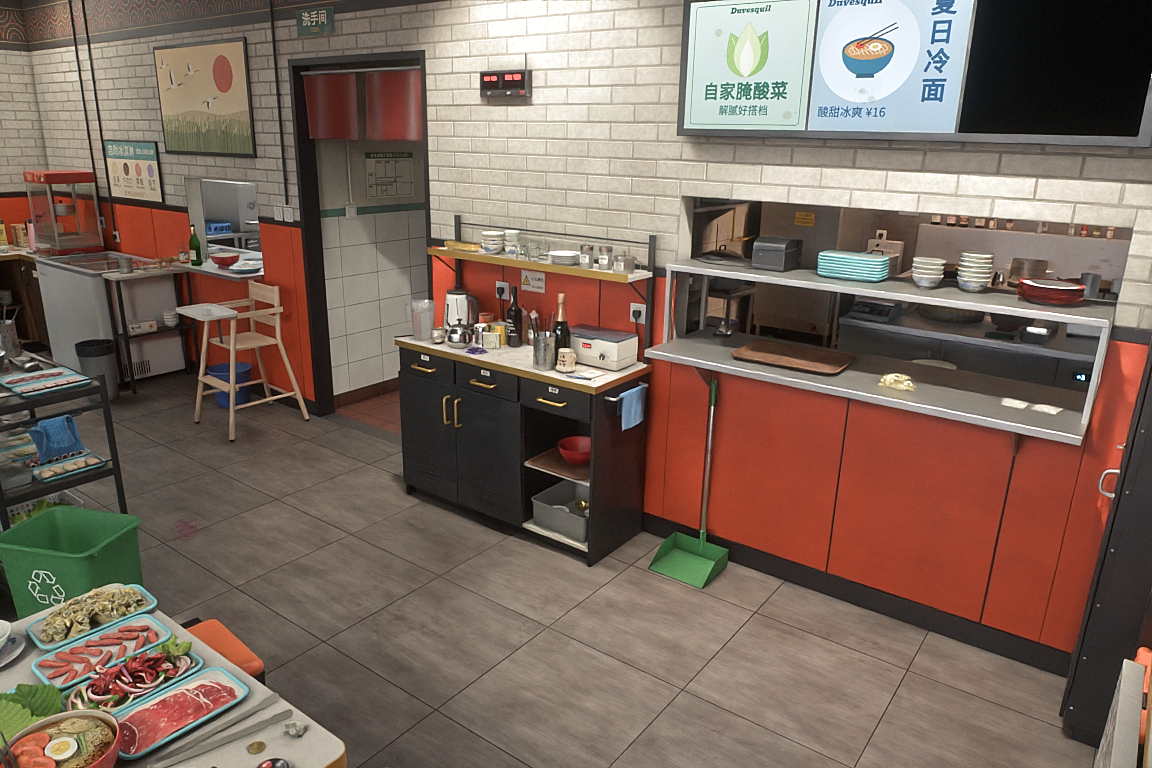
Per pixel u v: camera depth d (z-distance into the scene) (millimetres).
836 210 6520
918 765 2434
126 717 1498
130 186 6115
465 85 3892
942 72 2578
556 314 3882
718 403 3453
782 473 3346
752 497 3460
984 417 2592
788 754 2472
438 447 3933
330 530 3807
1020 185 2582
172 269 5760
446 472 3941
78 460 3207
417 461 4058
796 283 3013
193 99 5327
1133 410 2535
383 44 4161
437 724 2570
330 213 5123
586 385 3275
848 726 2595
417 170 5634
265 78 4826
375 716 2598
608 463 3477
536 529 3680
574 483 3951
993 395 2820
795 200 3043
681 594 3336
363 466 4546
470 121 3929
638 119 3366
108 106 6077
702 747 2495
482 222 4033
